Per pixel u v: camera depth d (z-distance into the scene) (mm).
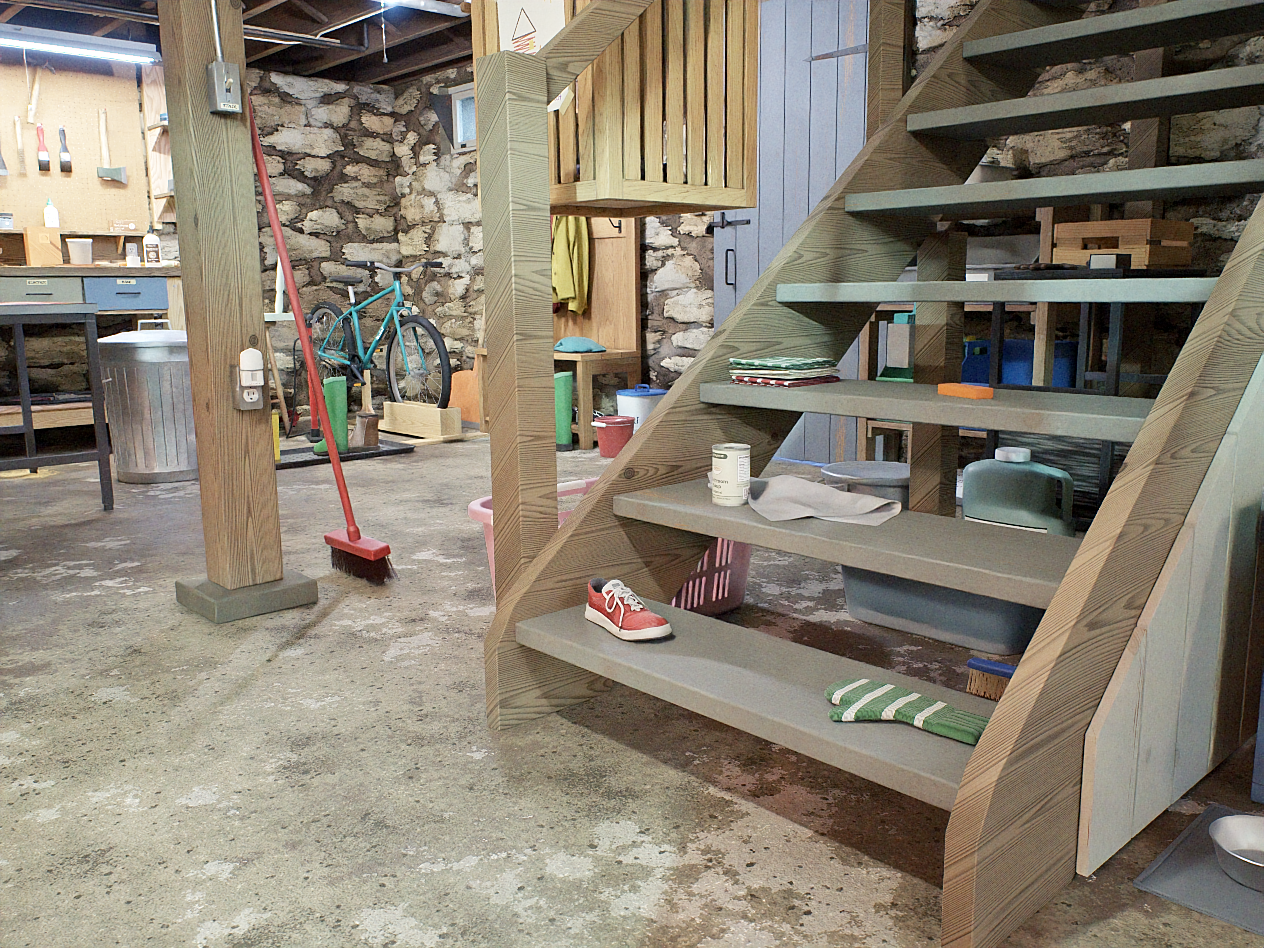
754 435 2227
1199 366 1464
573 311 5431
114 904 1344
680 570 2121
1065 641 1263
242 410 2505
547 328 1869
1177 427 1424
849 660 1636
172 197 5694
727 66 2228
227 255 2437
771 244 4571
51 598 2703
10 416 4932
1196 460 1488
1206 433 1502
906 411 1750
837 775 1673
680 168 2160
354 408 6797
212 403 2462
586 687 1983
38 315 3569
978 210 2341
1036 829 1271
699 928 1279
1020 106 2258
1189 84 2012
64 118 5408
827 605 2563
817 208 2323
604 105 2012
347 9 5029
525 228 1810
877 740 1347
